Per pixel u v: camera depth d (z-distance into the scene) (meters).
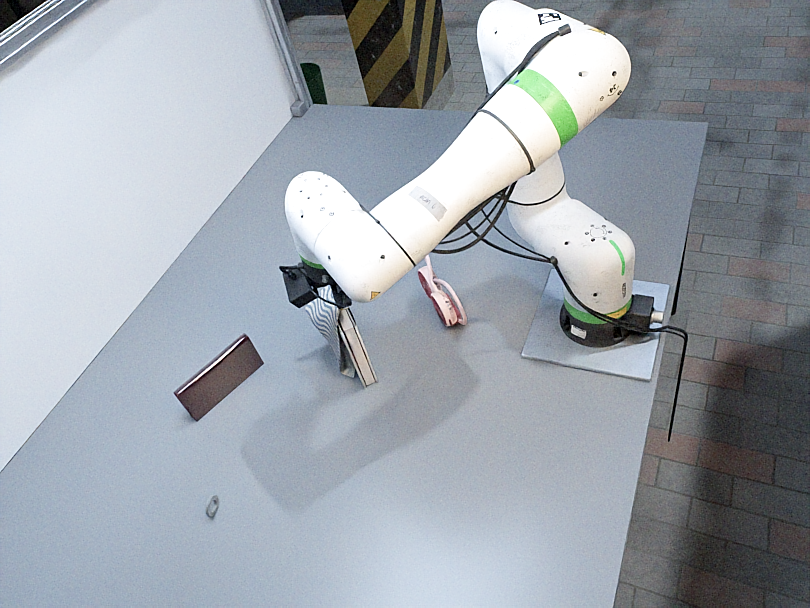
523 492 1.220
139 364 1.631
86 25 1.511
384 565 1.181
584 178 1.769
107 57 1.573
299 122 2.244
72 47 1.487
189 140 1.855
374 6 2.941
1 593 1.293
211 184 1.964
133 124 1.672
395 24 2.967
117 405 1.556
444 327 1.519
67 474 1.451
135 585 1.249
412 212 0.944
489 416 1.341
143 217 1.748
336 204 0.987
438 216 0.952
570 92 0.937
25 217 1.449
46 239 1.503
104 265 1.659
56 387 1.589
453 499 1.238
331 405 1.435
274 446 1.394
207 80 1.883
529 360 1.413
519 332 1.468
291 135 2.199
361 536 1.225
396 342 1.518
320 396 1.457
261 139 2.144
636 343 1.376
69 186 1.534
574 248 1.264
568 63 0.940
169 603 1.212
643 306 1.349
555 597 1.091
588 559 1.120
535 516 1.186
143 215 1.747
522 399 1.352
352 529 1.237
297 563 1.215
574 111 0.948
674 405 1.540
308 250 1.062
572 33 0.962
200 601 1.203
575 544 1.140
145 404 1.541
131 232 1.720
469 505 1.224
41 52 1.424
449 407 1.373
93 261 1.627
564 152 1.858
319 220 0.980
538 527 1.172
